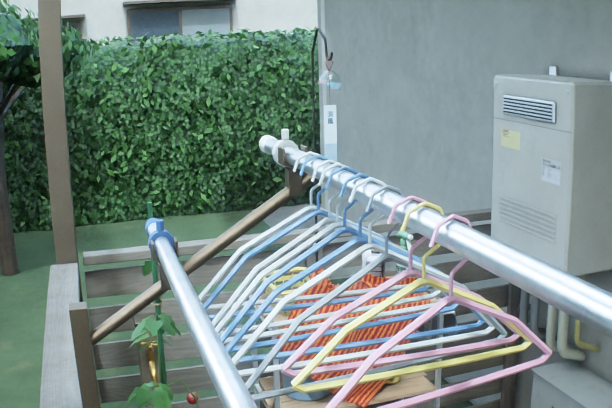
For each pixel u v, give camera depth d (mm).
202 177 7703
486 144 3225
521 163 2538
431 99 3697
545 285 612
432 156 3751
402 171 4125
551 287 603
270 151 1471
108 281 2480
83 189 7389
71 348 1644
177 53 7414
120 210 7511
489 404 3117
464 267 2923
